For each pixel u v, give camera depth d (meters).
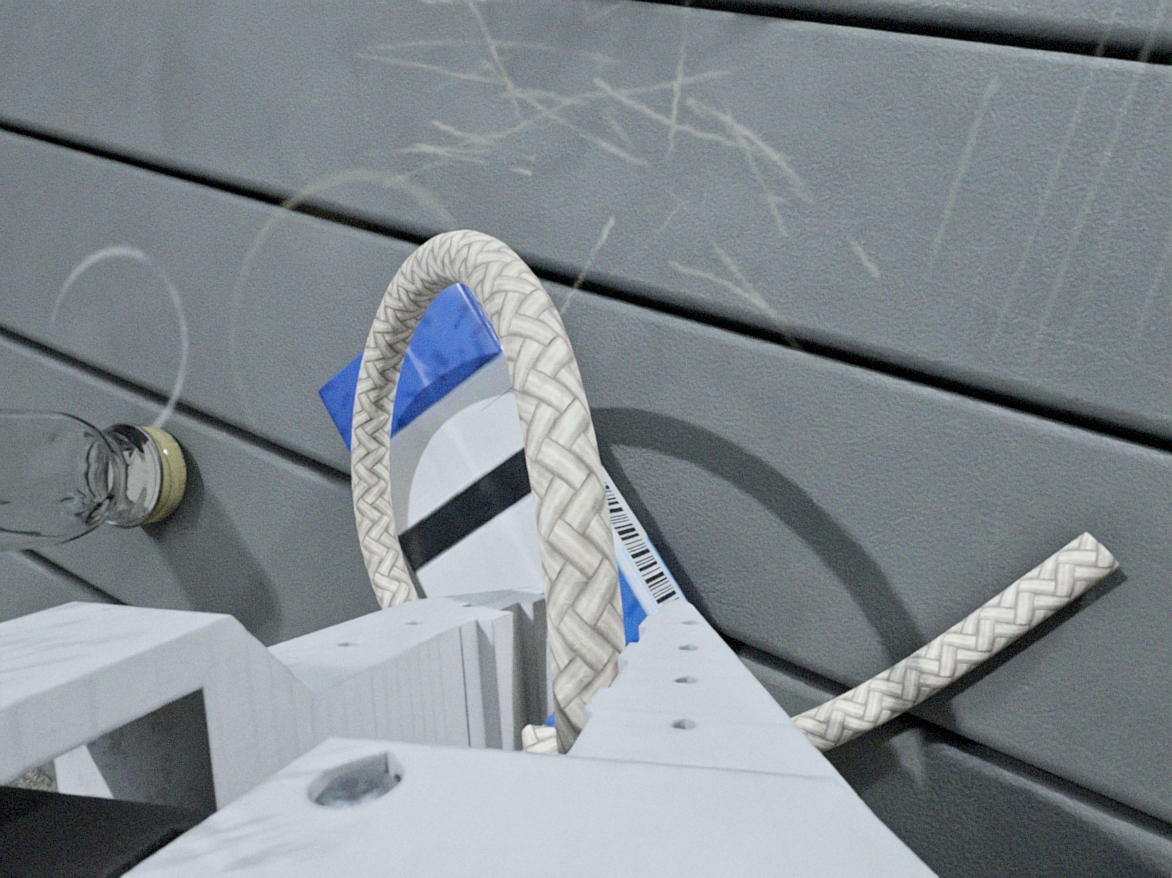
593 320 0.203
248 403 0.248
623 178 0.200
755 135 0.187
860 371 0.179
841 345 0.181
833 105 0.180
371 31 0.229
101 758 0.056
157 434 0.255
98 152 0.292
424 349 0.193
